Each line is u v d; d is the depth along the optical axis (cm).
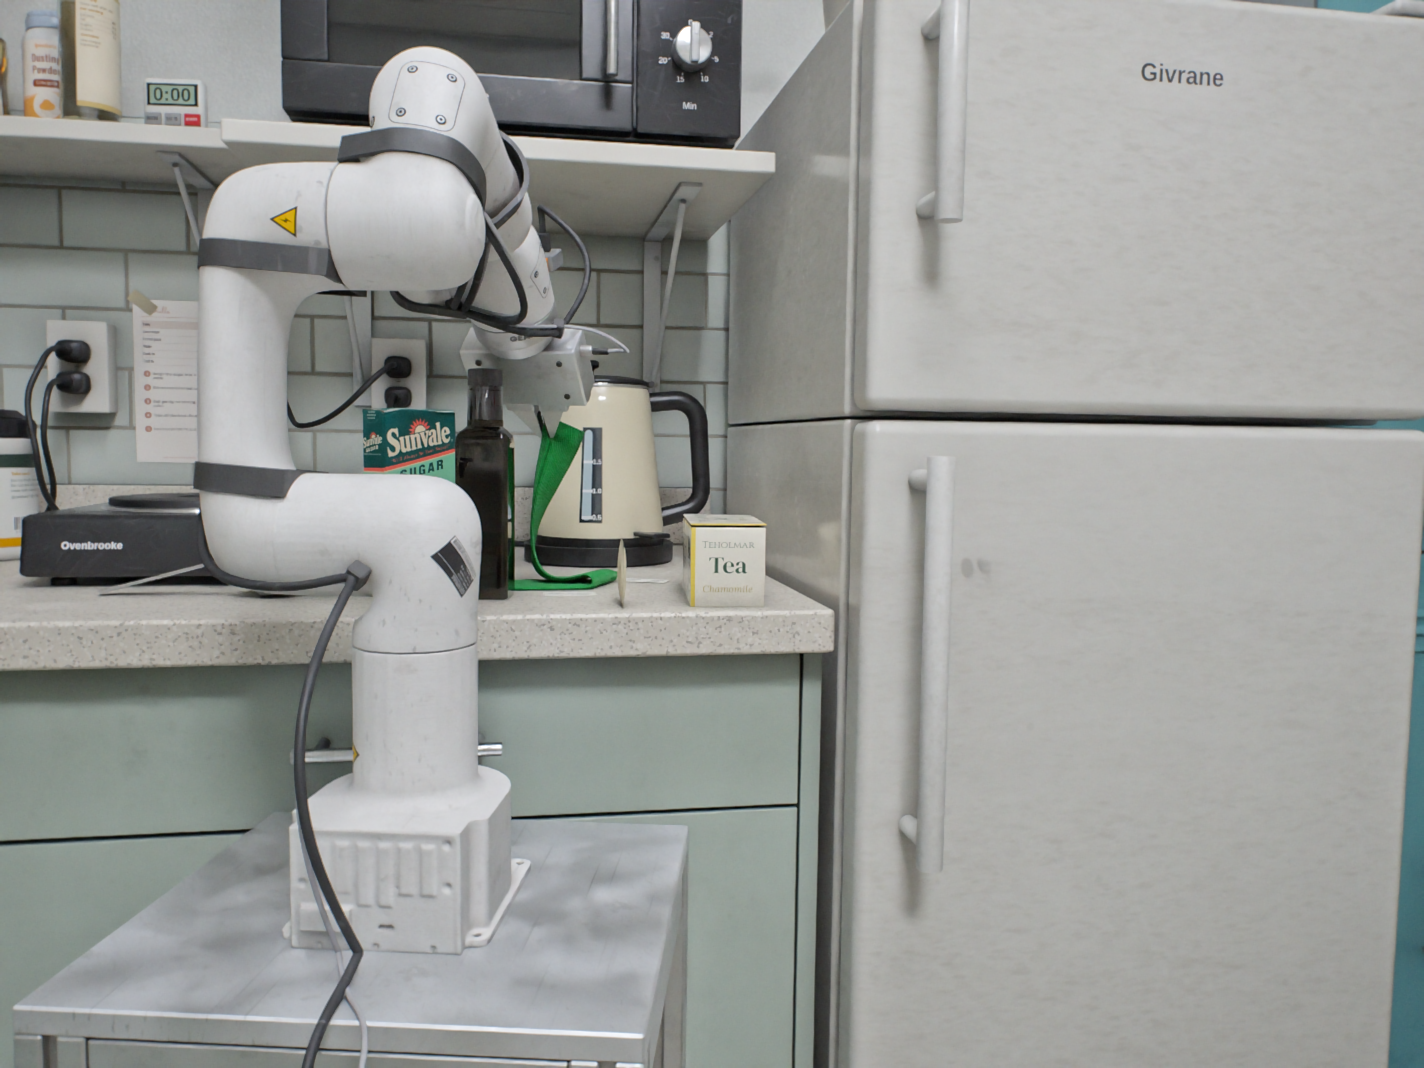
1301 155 95.5
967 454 92.2
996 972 96.6
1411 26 96.5
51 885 88.5
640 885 74.8
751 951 99.7
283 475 67.1
